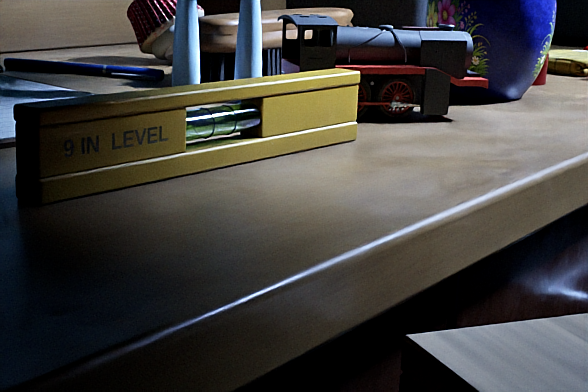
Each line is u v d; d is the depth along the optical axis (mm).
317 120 562
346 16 932
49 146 421
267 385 373
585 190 589
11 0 941
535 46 756
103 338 287
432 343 388
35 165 419
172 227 400
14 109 422
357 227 411
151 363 291
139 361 286
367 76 663
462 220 453
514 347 387
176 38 713
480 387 351
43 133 417
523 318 587
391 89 663
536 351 384
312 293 358
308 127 557
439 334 397
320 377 405
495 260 536
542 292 607
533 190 520
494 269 537
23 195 428
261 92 519
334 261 370
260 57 713
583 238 653
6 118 597
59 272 341
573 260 644
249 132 531
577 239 643
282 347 348
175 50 716
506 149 587
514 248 556
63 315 303
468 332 400
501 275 547
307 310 357
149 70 810
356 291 384
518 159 560
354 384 430
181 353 302
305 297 354
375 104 660
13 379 259
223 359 320
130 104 450
